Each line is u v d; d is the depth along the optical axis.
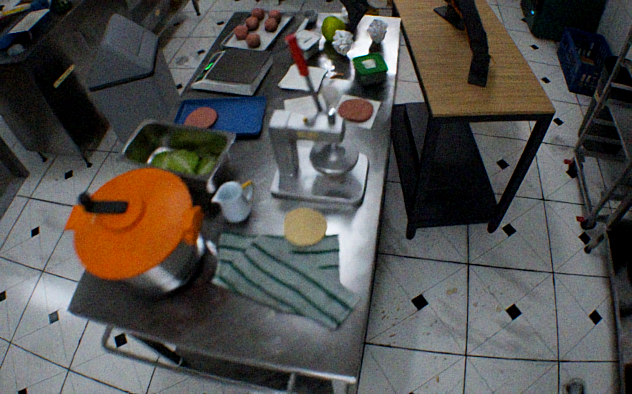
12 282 1.938
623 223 1.747
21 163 2.352
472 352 1.608
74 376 1.624
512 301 1.727
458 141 2.001
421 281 1.830
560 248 1.861
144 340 1.184
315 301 0.896
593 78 2.516
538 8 2.757
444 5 1.730
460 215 1.854
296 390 1.359
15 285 1.926
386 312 1.754
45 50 1.839
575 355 1.531
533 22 2.909
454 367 1.578
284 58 1.465
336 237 0.994
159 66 2.076
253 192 1.097
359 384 1.573
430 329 1.689
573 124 2.375
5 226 2.182
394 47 1.467
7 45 1.798
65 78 2.033
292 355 0.828
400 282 1.836
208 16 3.462
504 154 2.255
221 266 0.966
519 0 3.403
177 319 0.890
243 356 0.832
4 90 1.893
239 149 1.198
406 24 1.634
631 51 2.203
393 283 1.836
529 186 2.105
